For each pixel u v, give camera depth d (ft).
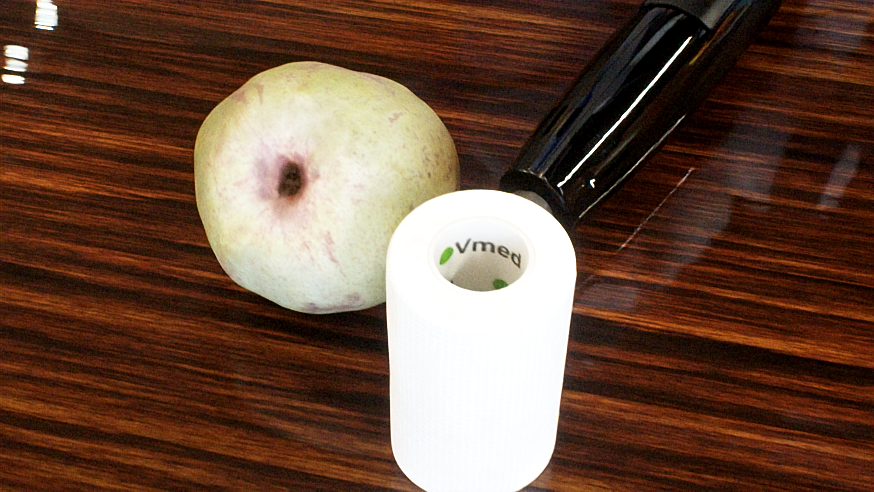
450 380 1.014
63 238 1.354
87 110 1.479
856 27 1.565
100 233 1.358
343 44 1.550
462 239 1.045
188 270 1.325
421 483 1.149
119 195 1.393
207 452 1.185
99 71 1.522
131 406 1.218
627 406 1.215
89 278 1.319
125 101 1.488
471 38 1.556
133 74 1.518
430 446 1.097
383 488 1.160
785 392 1.224
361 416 1.210
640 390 1.227
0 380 1.238
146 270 1.325
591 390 1.227
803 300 1.295
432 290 0.986
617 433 1.196
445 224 1.030
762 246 1.341
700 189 1.394
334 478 1.167
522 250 1.028
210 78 1.513
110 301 1.300
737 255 1.334
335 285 1.154
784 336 1.266
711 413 1.209
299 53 1.540
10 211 1.379
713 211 1.373
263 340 1.267
